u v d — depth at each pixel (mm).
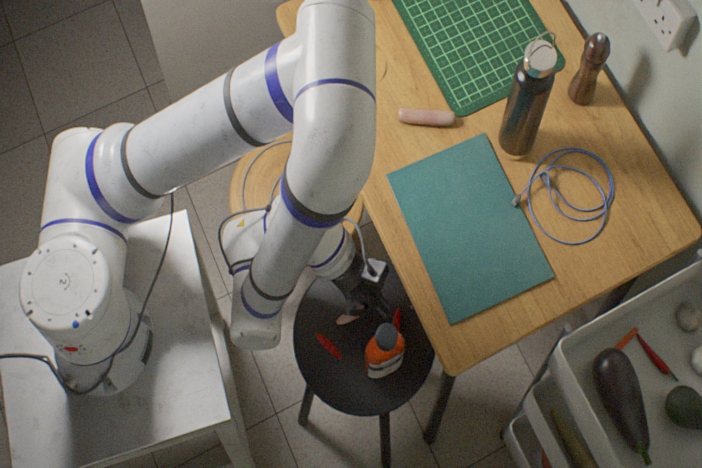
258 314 1662
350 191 1232
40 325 1473
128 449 1679
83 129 1617
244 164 2080
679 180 1767
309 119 1214
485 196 1723
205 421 1700
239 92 1345
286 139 2106
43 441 1683
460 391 2343
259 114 1336
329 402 1873
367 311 1849
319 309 1948
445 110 1800
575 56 1851
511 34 1867
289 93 1296
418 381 1889
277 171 2074
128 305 1649
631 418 1605
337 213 1286
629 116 1798
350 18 1268
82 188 1546
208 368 1739
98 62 2719
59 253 1520
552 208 1720
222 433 1768
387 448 2155
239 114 1352
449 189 1728
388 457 2206
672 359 1708
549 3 1901
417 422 2311
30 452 1675
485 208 1713
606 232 1702
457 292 1649
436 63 1839
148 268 1817
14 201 2541
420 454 2281
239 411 2179
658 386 1688
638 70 1763
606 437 1550
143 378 1731
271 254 1468
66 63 2717
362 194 1732
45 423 1696
